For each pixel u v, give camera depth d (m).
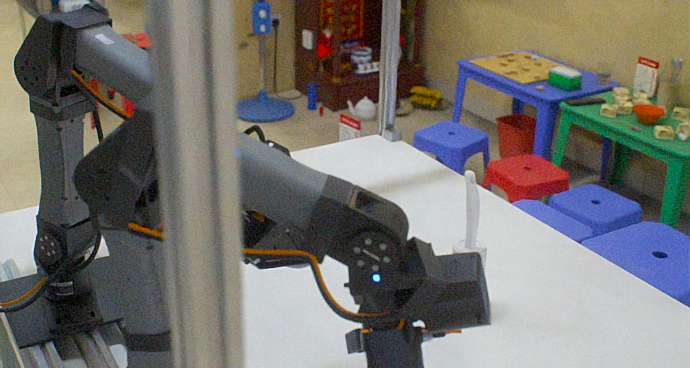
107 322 1.207
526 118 3.943
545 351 1.219
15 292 1.270
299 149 4.030
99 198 0.766
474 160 3.947
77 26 0.998
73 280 1.223
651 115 3.078
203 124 0.379
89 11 1.042
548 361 1.198
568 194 3.027
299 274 1.402
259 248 1.016
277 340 1.232
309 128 4.285
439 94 4.517
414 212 1.618
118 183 0.749
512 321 1.287
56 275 1.200
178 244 0.398
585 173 3.833
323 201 0.748
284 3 4.589
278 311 1.301
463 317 0.775
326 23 4.648
